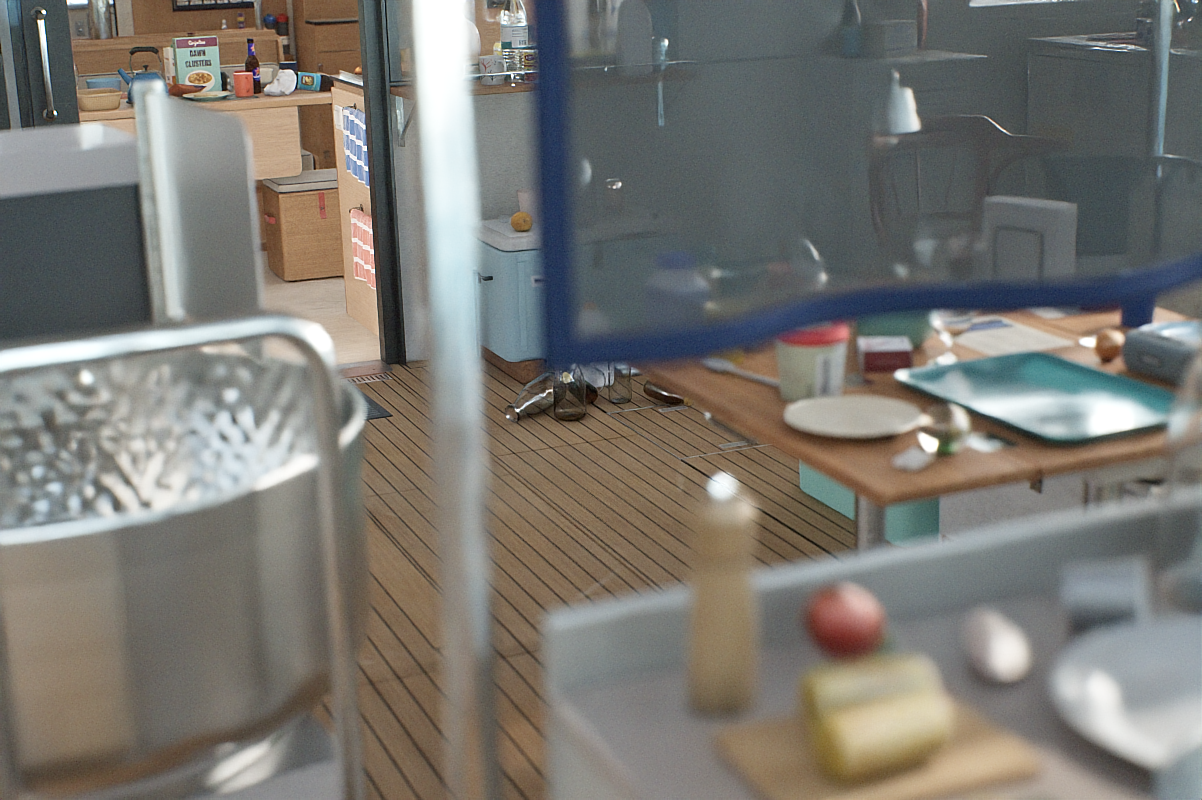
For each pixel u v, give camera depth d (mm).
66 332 2723
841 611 1371
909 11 1429
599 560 4151
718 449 4966
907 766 1215
